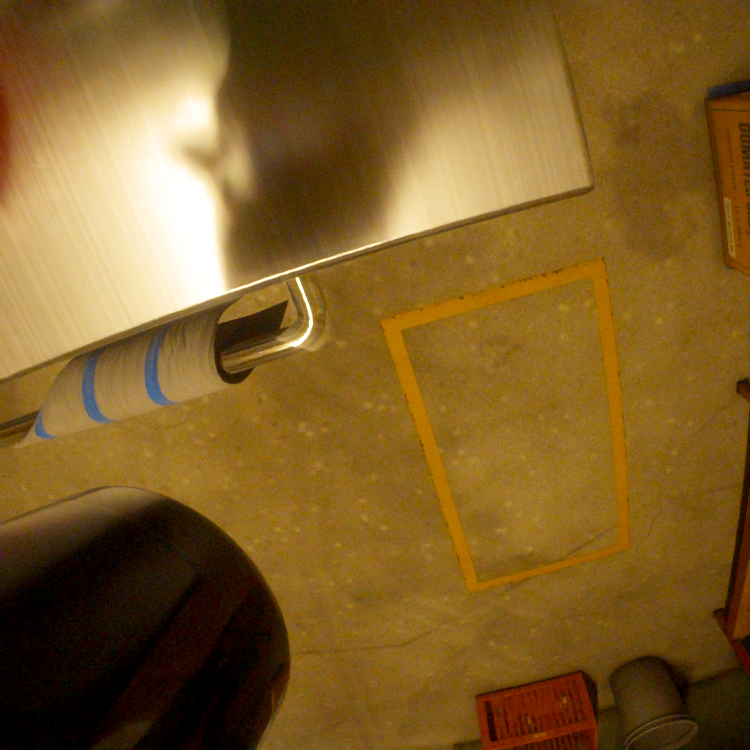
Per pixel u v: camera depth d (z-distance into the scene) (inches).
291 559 58.88
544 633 65.25
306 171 7.25
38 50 6.35
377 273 44.02
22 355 8.59
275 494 54.61
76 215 7.50
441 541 57.34
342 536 57.11
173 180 7.30
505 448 51.70
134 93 6.71
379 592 61.21
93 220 7.55
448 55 6.49
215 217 7.55
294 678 70.15
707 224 41.06
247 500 55.05
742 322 45.10
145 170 7.22
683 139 37.92
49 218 7.51
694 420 50.12
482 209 7.46
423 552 58.11
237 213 7.53
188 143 7.06
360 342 46.85
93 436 51.83
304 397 49.39
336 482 53.77
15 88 6.58
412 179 7.29
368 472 53.15
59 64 6.46
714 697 69.95
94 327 8.35
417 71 6.60
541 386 48.56
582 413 49.83
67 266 7.87
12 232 7.59
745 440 51.27
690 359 47.02
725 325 45.31
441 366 47.79
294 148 7.11
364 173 7.26
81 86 6.62
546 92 6.66
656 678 64.94
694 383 48.18
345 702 73.02
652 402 49.21
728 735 64.37
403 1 6.16
